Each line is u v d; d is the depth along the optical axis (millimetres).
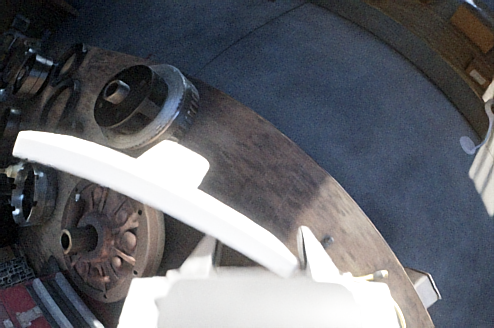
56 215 419
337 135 816
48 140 60
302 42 533
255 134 260
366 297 80
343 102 707
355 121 745
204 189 318
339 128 794
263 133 256
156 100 209
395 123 665
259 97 817
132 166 90
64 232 270
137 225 304
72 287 432
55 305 356
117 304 465
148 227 304
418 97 503
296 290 59
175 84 199
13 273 459
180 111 229
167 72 188
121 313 472
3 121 278
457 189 686
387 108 634
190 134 281
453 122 480
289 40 543
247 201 309
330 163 899
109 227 314
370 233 276
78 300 407
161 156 107
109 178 84
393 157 769
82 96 263
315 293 58
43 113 280
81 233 288
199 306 59
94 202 313
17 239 493
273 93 786
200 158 129
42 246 475
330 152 872
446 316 995
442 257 886
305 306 56
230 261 357
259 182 292
